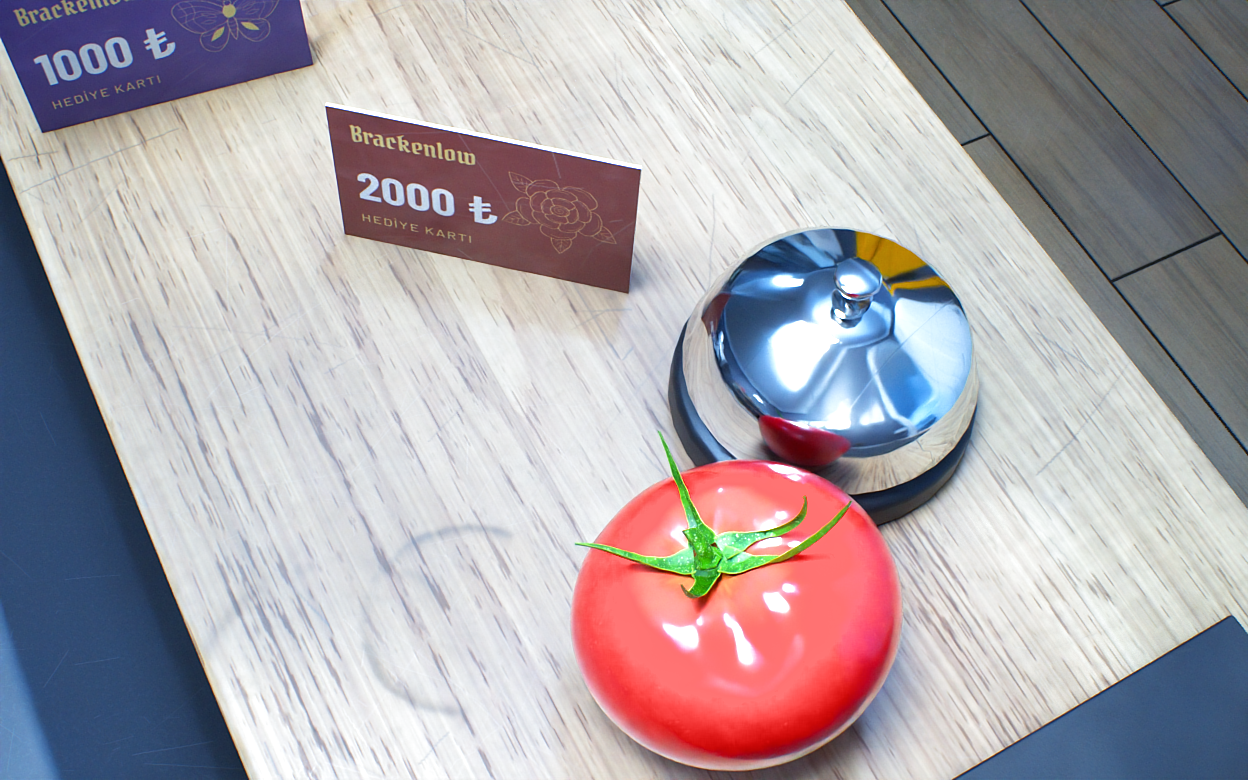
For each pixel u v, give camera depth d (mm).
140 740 376
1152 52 1850
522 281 430
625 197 395
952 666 377
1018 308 434
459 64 471
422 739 362
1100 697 371
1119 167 1753
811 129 464
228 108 458
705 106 467
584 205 401
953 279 438
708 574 323
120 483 425
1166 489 406
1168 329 1639
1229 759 365
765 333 372
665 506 336
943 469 392
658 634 317
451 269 431
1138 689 373
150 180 443
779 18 487
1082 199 1726
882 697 372
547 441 404
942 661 378
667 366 418
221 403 406
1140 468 408
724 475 338
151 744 377
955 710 371
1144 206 1725
